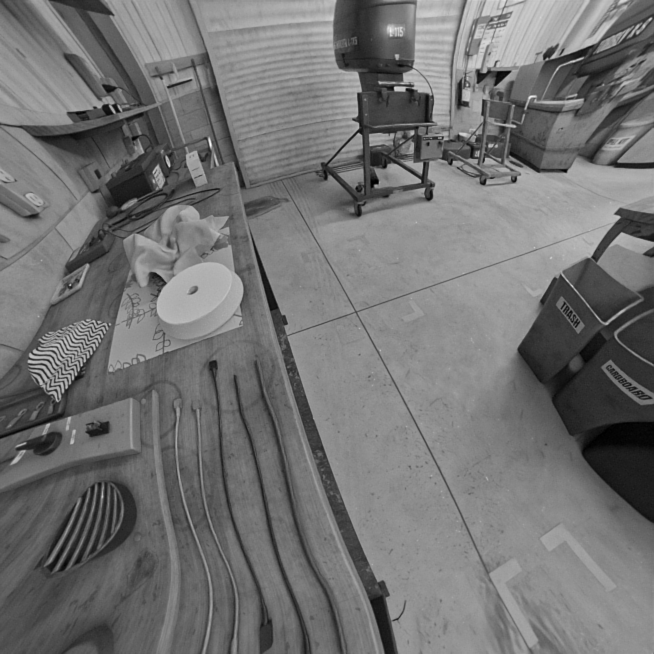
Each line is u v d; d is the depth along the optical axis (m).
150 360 0.352
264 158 2.587
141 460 0.246
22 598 0.176
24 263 0.450
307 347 1.414
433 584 0.671
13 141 0.522
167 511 0.218
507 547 0.701
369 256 1.822
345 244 1.929
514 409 1.079
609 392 0.682
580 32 2.149
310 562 0.189
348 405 1.199
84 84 0.846
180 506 0.228
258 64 1.799
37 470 0.217
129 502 0.200
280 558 0.194
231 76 1.809
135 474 0.235
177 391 0.318
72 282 0.526
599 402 0.730
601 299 0.876
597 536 0.691
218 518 0.222
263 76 1.916
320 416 1.179
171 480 0.247
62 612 0.167
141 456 0.250
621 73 2.038
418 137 1.691
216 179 0.757
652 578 0.652
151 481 0.231
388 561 0.765
